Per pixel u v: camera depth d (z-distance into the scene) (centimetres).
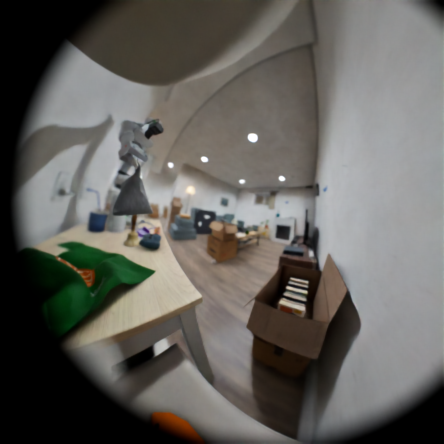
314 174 252.4
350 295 17.9
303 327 13.7
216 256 132.2
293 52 26.7
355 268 22.3
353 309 12.7
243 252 196.0
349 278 23.5
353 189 34.3
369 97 10.7
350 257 28.6
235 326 32.0
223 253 138.4
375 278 11.4
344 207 45.2
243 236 197.3
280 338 12.4
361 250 22.2
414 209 6.1
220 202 397.1
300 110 86.9
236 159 222.9
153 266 13.9
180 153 183.6
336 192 61.7
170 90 34.4
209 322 29.1
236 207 491.0
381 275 10.0
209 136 139.7
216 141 155.3
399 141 7.8
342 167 46.7
